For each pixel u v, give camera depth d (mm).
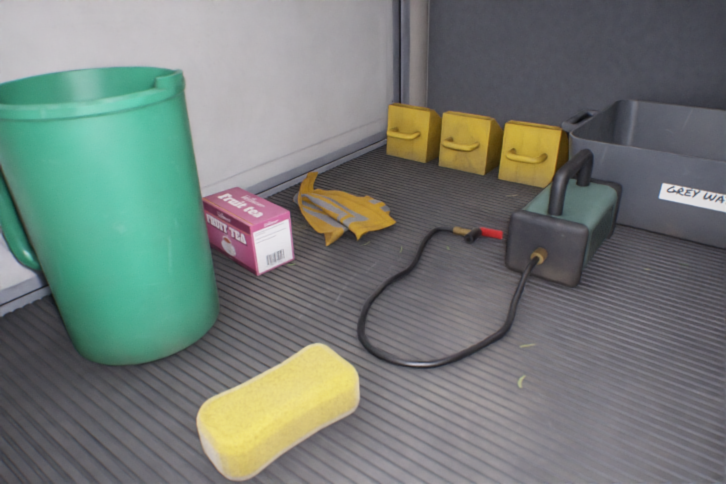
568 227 622
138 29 691
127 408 497
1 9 568
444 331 588
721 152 913
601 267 697
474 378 520
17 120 420
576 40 1019
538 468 428
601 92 1028
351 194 936
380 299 647
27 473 435
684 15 901
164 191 492
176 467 437
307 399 441
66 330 606
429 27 1193
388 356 540
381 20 1084
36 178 446
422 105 1274
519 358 544
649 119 966
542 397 497
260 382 456
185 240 529
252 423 416
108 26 660
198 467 436
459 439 456
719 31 881
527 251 664
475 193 925
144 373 539
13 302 646
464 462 434
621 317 600
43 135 426
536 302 631
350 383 462
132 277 501
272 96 905
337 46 1001
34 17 594
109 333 524
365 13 1040
